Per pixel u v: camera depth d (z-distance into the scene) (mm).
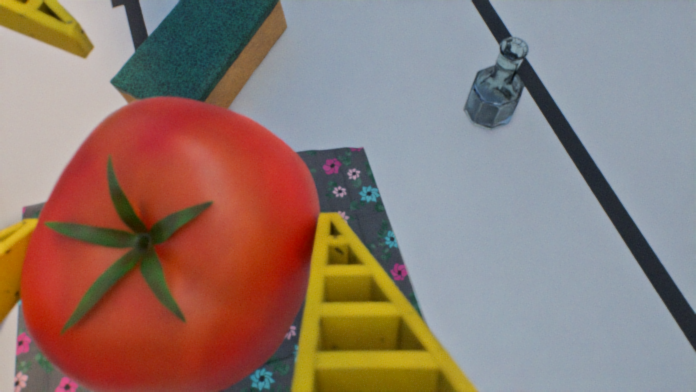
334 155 407
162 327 79
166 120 88
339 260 91
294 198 92
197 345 81
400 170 401
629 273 358
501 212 382
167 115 89
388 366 62
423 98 427
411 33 456
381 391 64
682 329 341
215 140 86
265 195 86
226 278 82
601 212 377
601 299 352
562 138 404
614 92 419
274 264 88
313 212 98
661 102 412
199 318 81
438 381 62
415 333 67
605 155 396
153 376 82
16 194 412
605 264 361
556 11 456
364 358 63
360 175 399
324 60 450
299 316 357
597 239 369
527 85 426
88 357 80
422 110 422
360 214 385
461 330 349
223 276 82
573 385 331
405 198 391
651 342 339
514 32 450
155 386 83
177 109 91
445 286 362
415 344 67
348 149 409
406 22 462
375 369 62
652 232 369
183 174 82
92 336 79
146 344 79
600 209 378
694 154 392
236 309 84
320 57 451
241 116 97
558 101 418
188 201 81
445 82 433
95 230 81
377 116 423
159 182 82
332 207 389
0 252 91
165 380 82
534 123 411
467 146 406
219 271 82
